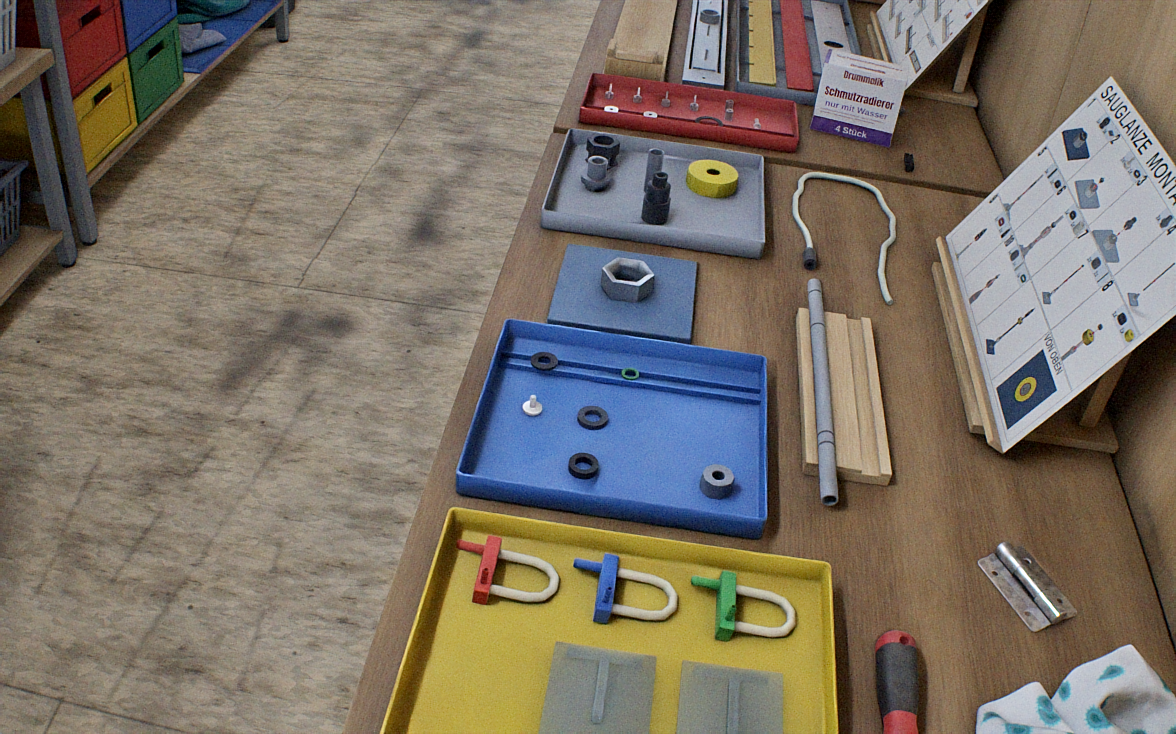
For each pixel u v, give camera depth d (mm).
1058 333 1029
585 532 880
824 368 1085
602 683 757
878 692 791
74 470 2021
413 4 4201
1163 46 1061
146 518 1947
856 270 1293
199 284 2555
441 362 2404
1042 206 1170
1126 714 773
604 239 1293
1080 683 768
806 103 1674
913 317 1224
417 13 4121
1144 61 1110
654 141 1461
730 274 1258
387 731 719
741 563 882
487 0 4301
